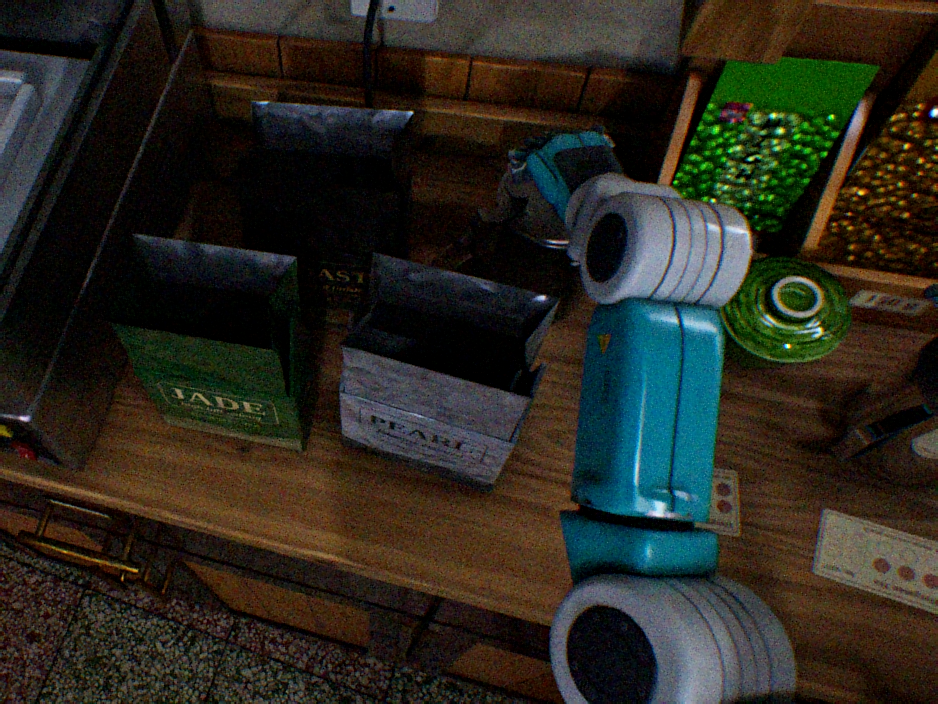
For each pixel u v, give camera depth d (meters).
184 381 0.621
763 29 0.379
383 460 0.696
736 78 0.590
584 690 0.390
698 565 0.395
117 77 0.616
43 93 0.699
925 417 0.554
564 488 0.663
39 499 0.844
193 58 0.754
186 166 0.796
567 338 0.715
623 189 0.439
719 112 0.613
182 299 0.622
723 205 0.406
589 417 0.424
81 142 0.585
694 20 0.386
